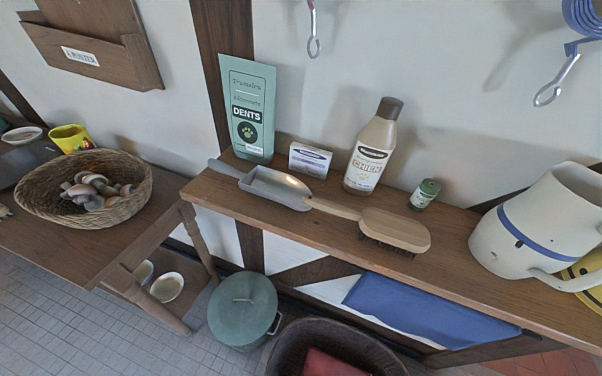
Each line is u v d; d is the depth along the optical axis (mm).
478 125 328
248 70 349
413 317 644
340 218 379
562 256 261
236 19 346
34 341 983
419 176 419
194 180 409
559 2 228
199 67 427
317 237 346
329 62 342
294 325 1004
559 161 323
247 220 367
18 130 743
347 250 335
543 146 317
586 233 239
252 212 369
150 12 388
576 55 222
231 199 385
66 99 657
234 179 422
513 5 240
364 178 389
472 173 380
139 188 525
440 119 341
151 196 621
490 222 317
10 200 564
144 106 557
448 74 300
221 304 852
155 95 518
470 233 385
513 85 284
